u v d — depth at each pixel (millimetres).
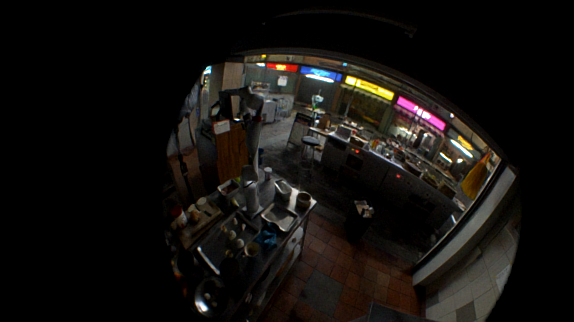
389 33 646
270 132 4239
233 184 979
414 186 2758
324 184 2975
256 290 842
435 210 2799
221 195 891
